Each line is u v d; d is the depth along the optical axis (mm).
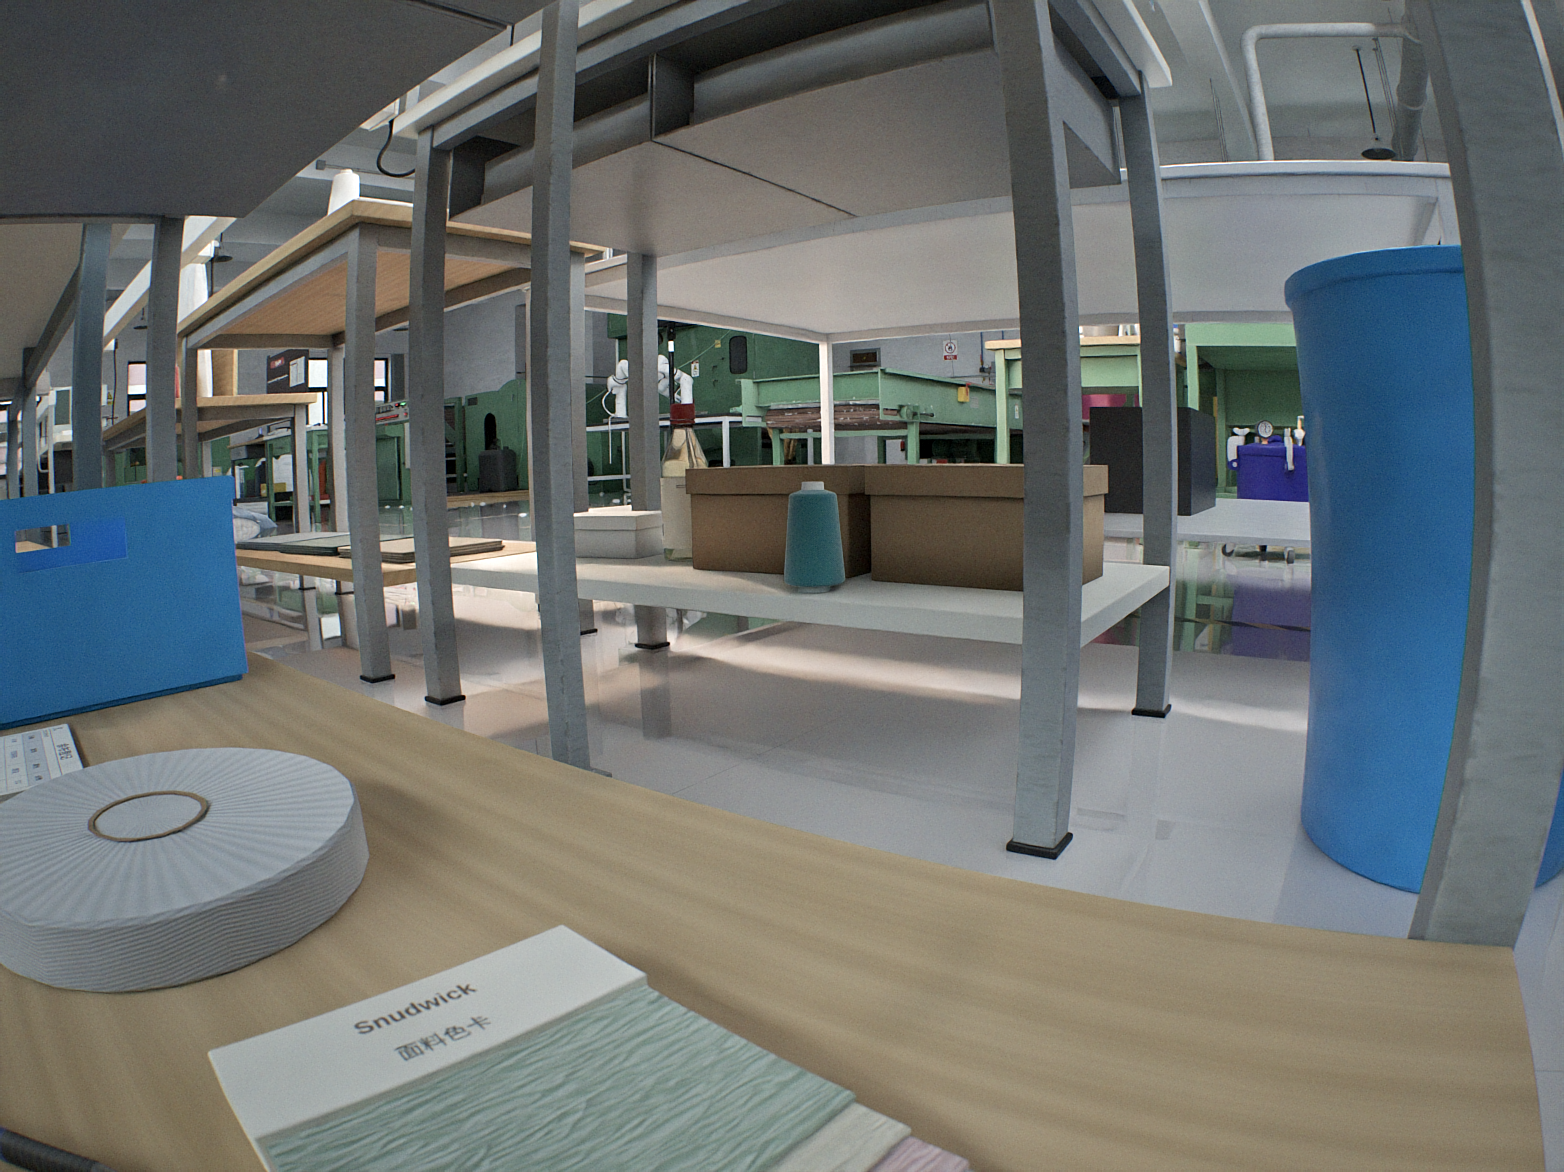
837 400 5406
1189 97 7147
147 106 406
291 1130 148
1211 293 1936
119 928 203
